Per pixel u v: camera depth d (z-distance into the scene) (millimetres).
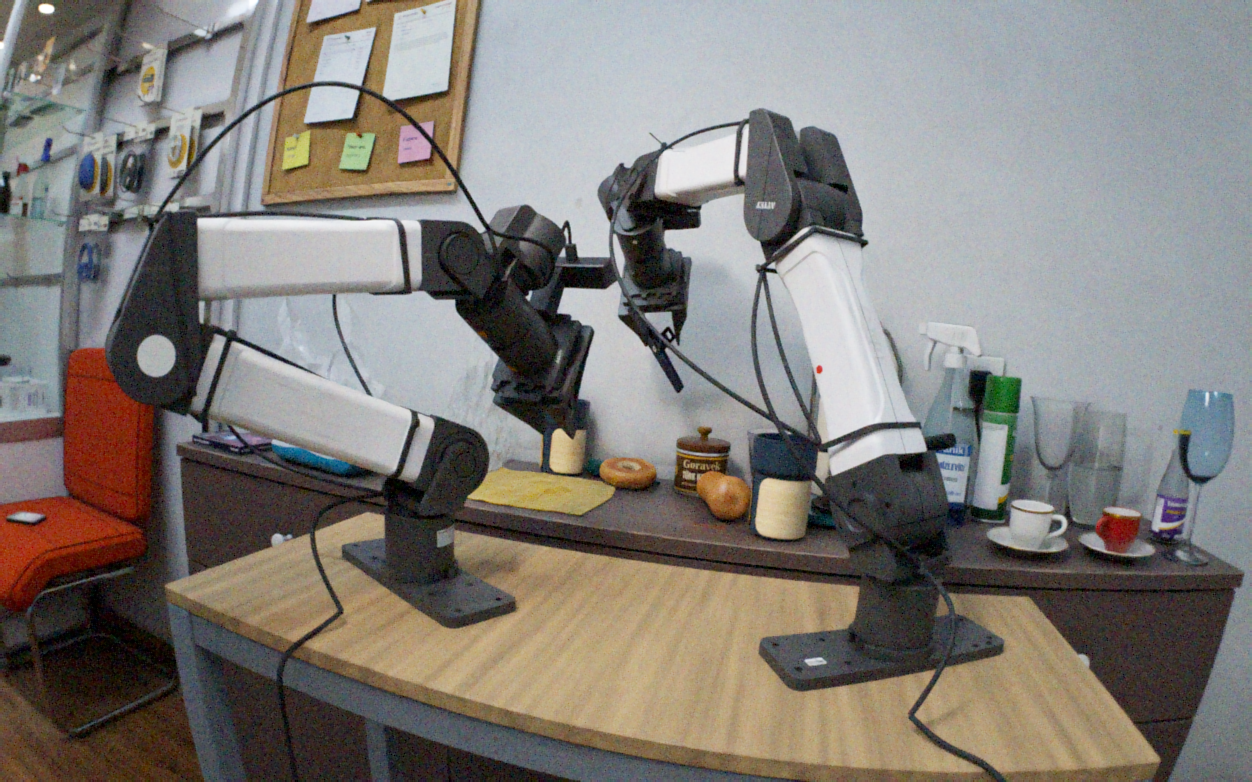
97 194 1367
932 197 947
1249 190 771
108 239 1459
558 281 664
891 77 950
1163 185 828
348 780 929
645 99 1061
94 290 1486
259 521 935
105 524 1277
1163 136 819
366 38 1194
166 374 348
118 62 1455
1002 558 687
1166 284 839
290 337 1128
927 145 943
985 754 310
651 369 1083
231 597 455
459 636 456
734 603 560
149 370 339
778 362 1027
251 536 943
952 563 674
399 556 523
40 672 967
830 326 497
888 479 431
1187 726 577
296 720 950
